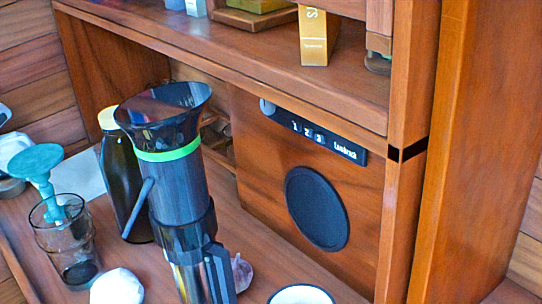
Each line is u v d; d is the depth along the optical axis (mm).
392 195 442
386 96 479
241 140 830
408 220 471
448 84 377
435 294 537
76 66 1065
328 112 461
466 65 366
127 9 810
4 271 1205
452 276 545
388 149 420
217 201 966
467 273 573
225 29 670
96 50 1076
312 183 723
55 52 1035
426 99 397
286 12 662
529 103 472
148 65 1176
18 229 950
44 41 1007
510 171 517
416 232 494
